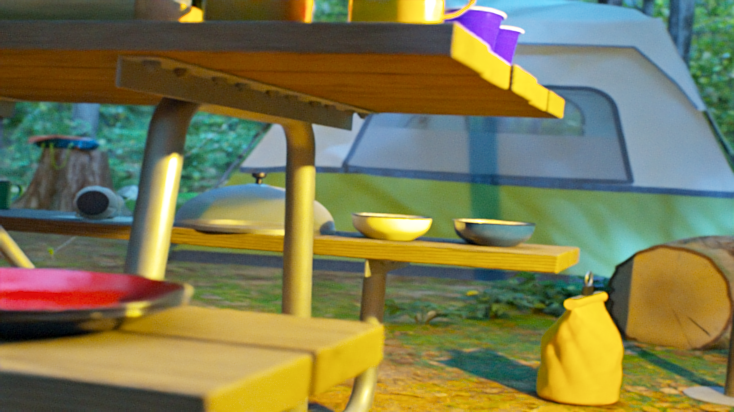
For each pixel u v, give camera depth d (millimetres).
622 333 3163
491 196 5149
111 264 4689
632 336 3144
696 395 2320
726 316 2978
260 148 5358
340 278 4617
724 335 2990
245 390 531
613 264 4872
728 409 2195
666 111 5265
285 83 1198
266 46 914
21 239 5902
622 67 5418
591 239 4964
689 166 5099
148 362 564
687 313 3045
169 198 1108
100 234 1927
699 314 3024
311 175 1498
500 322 3409
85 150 9199
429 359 2629
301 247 1511
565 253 1758
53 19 1010
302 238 1509
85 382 512
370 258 1768
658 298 3098
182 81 1098
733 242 3305
